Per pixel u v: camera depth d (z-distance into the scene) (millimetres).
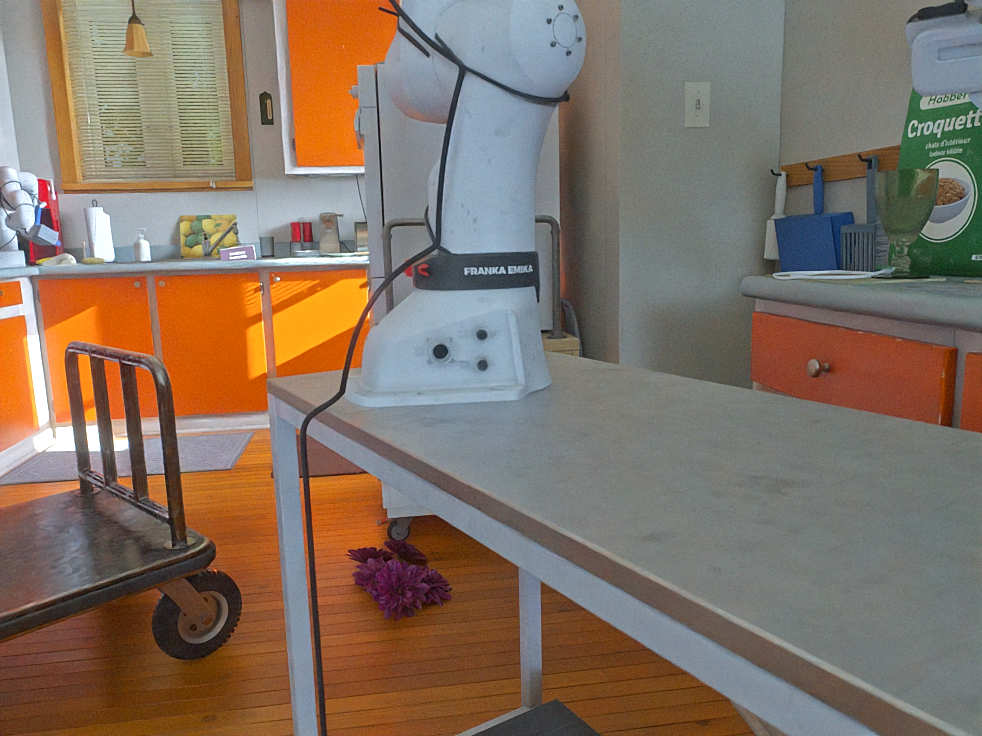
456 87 681
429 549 2243
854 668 268
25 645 1761
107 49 3895
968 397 844
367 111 2133
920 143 1248
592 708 1471
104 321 3564
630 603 361
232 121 4002
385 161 2163
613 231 2034
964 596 317
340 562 2171
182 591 1610
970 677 261
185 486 2889
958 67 763
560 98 696
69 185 3919
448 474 504
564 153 2506
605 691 1524
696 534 390
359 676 1600
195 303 3612
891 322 992
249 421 3753
